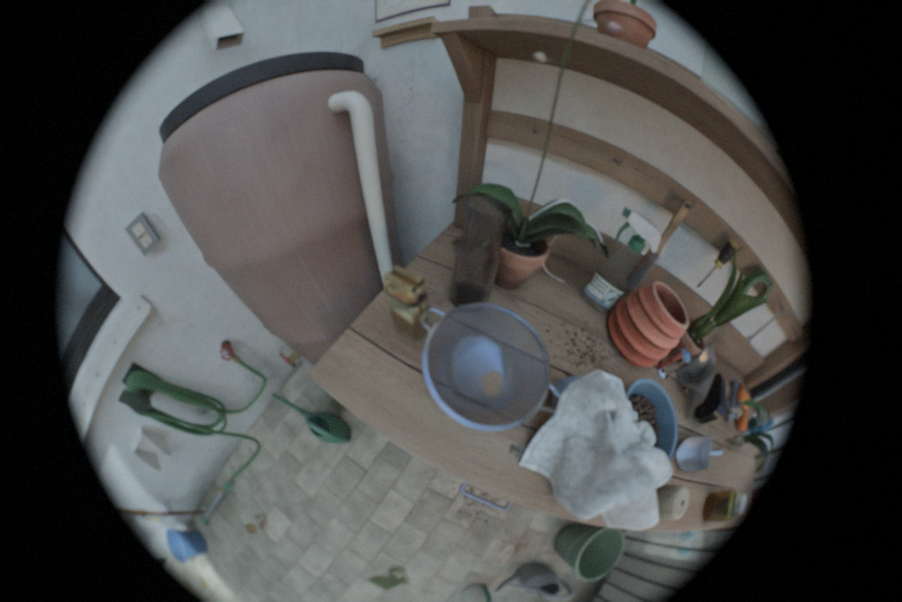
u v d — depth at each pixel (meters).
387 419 0.280
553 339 0.365
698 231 0.221
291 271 0.351
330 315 0.491
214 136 0.128
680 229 0.269
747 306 0.125
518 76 0.265
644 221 0.242
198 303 0.502
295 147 0.215
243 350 0.765
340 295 0.469
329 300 0.456
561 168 0.377
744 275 0.153
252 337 0.800
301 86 0.162
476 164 0.423
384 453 0.912
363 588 0.392
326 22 0.227
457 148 0.473
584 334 0.370
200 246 0.254
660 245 0.288
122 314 0.199
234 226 0.236
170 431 0.375
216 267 0.287
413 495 0.779
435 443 0.261
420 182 0.612
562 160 0.362
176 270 0.385
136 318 0.253
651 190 0.258
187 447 0.453
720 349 0.278
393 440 0.261
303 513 0.637
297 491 0.713
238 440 0.795
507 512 0.704
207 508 0.434
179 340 0.443
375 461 0.881
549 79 0.239
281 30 0.208
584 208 0.409
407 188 0.654
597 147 0.277
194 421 0.515
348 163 0.301
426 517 0.704
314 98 0.183
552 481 0.195
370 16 0.213
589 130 0.277
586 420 0.212
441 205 0.641
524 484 0.216
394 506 0.735
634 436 0.170
